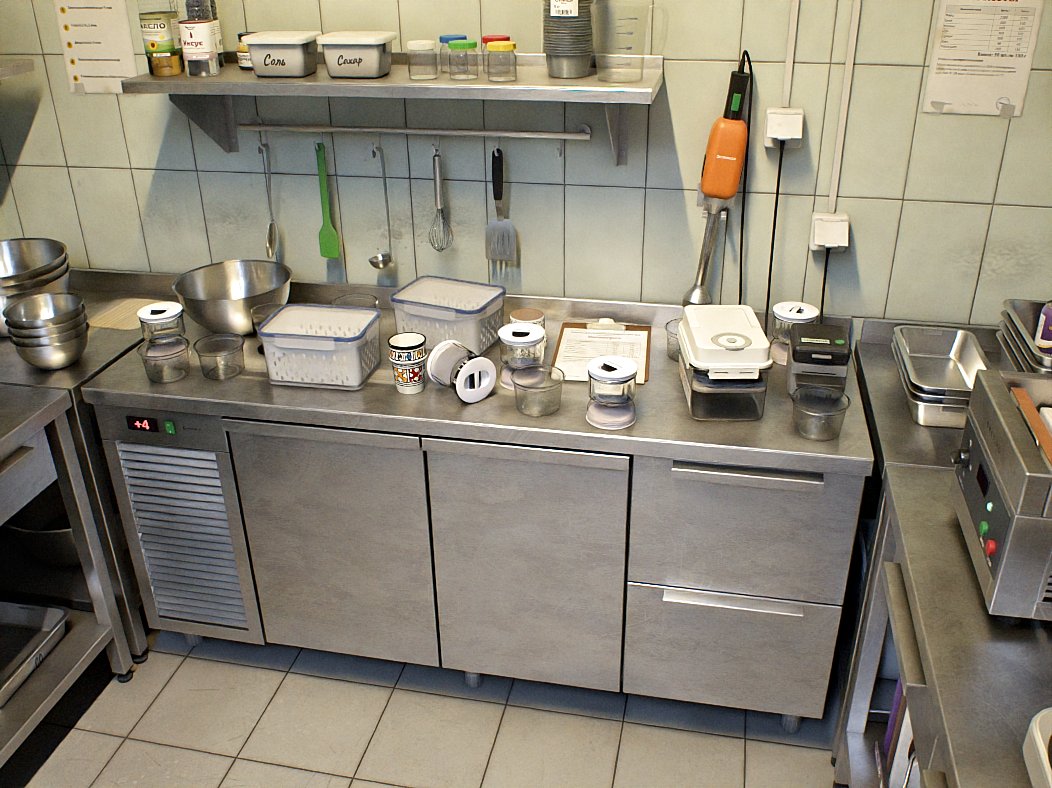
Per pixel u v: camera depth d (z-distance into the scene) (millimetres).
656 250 2384
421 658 2367
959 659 1352
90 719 2396
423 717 2397
